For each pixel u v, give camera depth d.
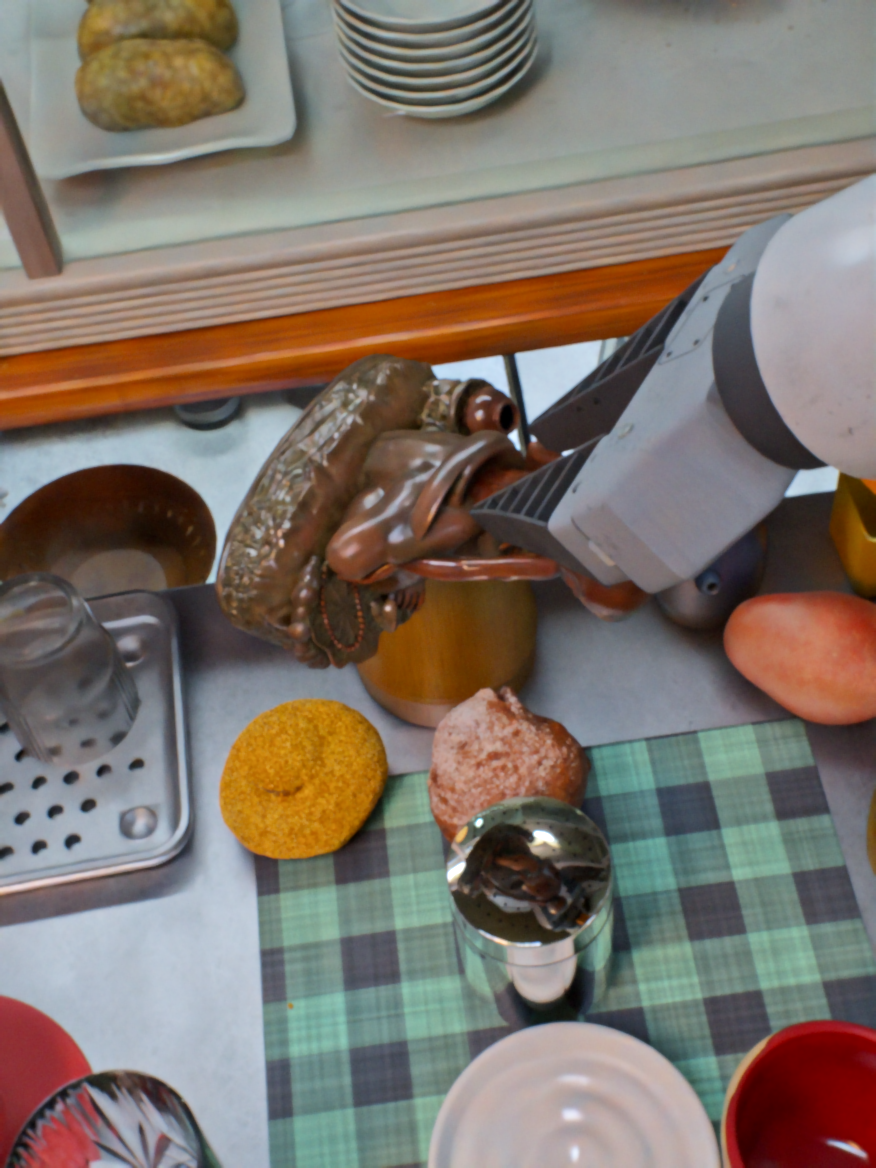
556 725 0.781
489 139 0.790
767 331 0.425
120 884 0.820
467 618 0.780
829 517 0.908
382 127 0.803
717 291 0.499
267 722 0.791
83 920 0.810
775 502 0.465
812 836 0.796
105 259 0.758
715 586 0.800
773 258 0.430
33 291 0.753
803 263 0.416
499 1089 0.725
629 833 0.806
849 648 0.792
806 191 0.757
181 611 0.914
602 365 0.576
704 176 0.750
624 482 0.459
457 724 0.770
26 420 0.782
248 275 0.759
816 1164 0.702
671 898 0.784
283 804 0.789
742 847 0.796
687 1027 0.748
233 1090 0.754
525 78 0.813
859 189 0.415
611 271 0.779
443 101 0.776
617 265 0.781
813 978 0.755
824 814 0.802
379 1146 0.730
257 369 0.772
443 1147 0.707
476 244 0.759
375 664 0.828
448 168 0.781
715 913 0.778
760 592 0.883
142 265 0.753
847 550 0.871
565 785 0.760
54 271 0.751
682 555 0.466
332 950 0.786
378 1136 0.733
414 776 0.836
